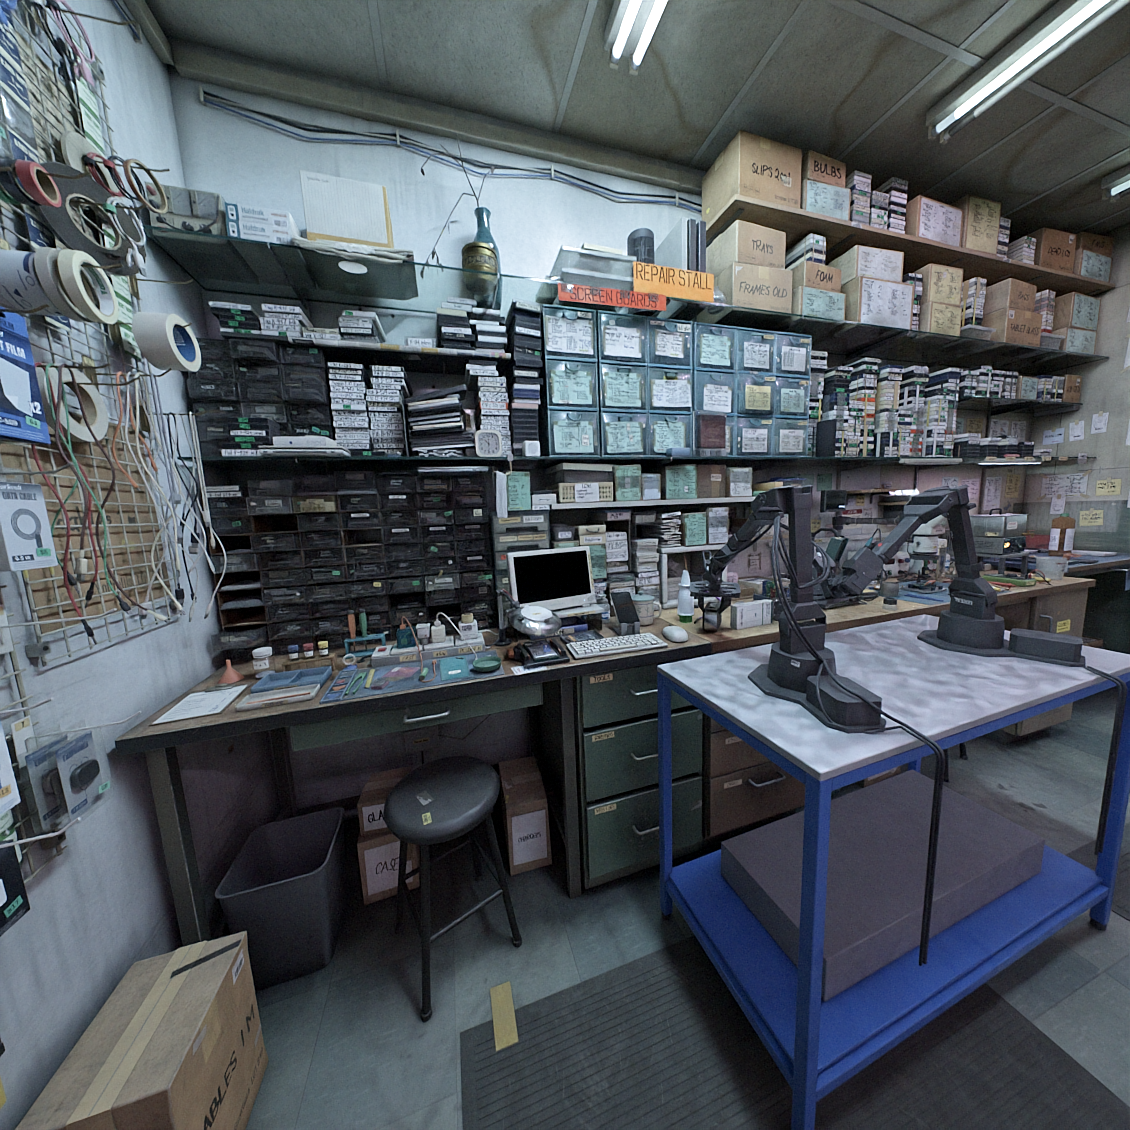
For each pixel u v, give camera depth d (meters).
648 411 1.478
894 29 1.212
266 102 1.238
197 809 1.028
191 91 1.183
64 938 0.672
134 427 0.825
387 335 1.410
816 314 1.638
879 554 1.039
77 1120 0.566
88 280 0.700
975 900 0.959
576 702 1.126
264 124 1.243
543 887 1.238
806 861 0.641
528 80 1.314
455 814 0.944
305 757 1.485
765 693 0.853
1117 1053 0.821
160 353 0.853
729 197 1.503
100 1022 0.678
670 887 1.078
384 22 1.145
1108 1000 0.906
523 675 1.015
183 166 1.197
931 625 1.265
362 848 1.183
